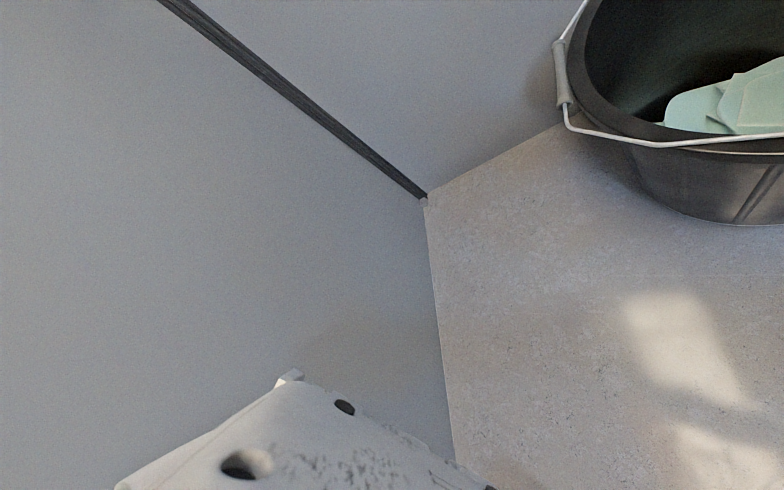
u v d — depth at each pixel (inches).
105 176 9.85
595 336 16.49
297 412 1.98
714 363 13.23
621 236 17.28
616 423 14.71
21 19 9.58
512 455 17.21
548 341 17.97
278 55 16.98
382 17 15.51
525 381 18.07
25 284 7.68
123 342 8.76
